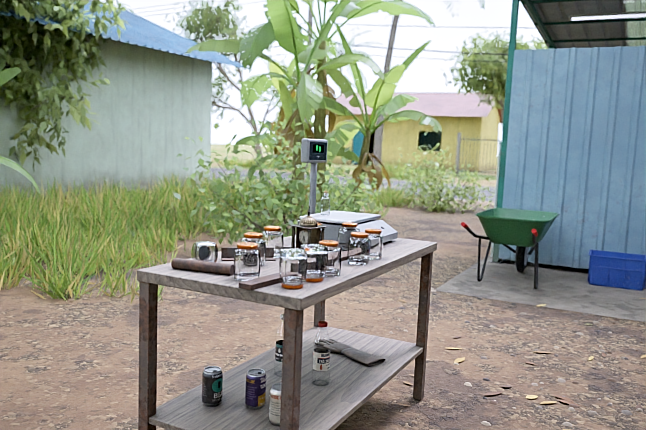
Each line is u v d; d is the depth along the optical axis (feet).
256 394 6.509
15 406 8.172
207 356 10.363
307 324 12.442
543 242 19.416
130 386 8.985
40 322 11.827
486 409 8.714
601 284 17.263
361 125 29.662
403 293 15.439
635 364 10.879
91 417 7.948
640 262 16.780
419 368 8.875
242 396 6.858
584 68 18.460
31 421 7.768
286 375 5.416
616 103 18.116
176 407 6.506
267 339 11.389
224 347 10.849
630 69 17.906
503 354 11.113
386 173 30.359
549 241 19.331
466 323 13.002
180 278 5.856
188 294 14.430
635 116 17.885
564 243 19.134
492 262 20.151
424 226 28.907
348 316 13.151
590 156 18.588
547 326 13.037
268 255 6.956
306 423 6.264
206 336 11.412
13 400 8.352
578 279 18.057
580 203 18.759
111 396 8.613
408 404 8.771
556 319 13.620
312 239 7.125
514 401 9.036
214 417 6.310
